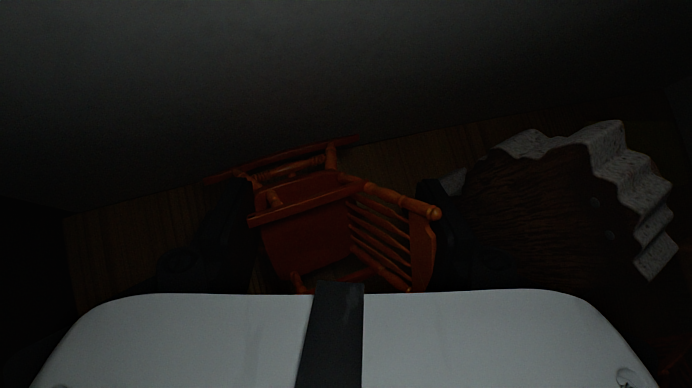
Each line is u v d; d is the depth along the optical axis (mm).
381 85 145
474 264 84
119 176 161
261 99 129
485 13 105
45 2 54
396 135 232
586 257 91
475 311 52
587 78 203
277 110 143
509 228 123
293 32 93
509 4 102
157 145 140
